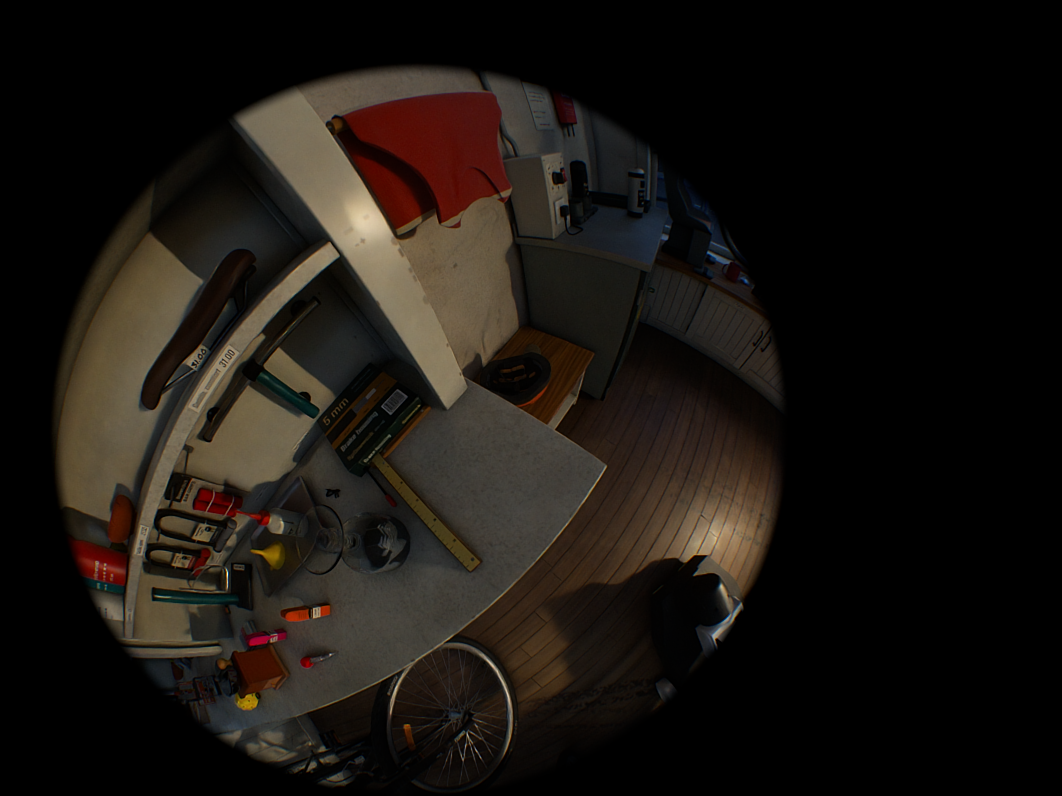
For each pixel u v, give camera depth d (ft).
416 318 0.989
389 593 1.157
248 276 0.691
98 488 0.672
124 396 0.724
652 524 2.264
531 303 2.915
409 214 1.132
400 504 1.399
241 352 0.613
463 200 1.159
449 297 2.133
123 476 0.848
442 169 0.909
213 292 0.578
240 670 0.816
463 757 1.402
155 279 0.592
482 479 1.256
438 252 1.739
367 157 0.743
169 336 0.825
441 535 1.160
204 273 0.793
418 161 0.812
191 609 1.257
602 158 1.691
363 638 1.063
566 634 2.158
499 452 1.282
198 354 0.687
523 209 1.694
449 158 0.869
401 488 1.391
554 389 2.597
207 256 0.747
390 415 1.563
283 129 0.231
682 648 0.899
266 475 1.852
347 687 0.904
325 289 1.366
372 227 0.623
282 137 0.250
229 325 0.772
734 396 1.926
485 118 0.687
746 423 1.649
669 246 1.899
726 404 2.022
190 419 0.580
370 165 0.789
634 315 1.723
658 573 1.894
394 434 1.598
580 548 2.691
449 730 1.836
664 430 2.670
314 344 1.557
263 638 1.055
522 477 1.162
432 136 0.708
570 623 2.220
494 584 0.972
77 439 0.479
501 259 2.221
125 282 0.454
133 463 0.899
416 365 1.196
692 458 2.225
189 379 1.044
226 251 0.807
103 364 0.536
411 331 1.015
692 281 1.824
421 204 1.136
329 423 1.822
